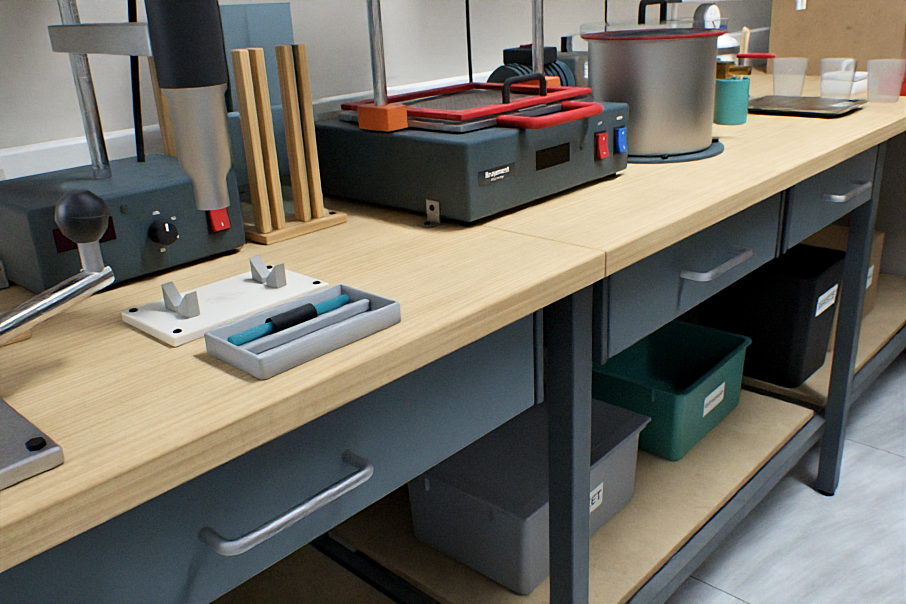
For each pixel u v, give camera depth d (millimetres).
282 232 988
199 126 706
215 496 618
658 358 2053
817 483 1947
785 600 1629
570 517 1042
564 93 1147
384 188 1081
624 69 1285
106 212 649
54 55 1092
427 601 1392
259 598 1391
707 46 1279
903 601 1611
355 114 1135
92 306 808
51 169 1078
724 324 2056
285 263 908
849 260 1742
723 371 1800
